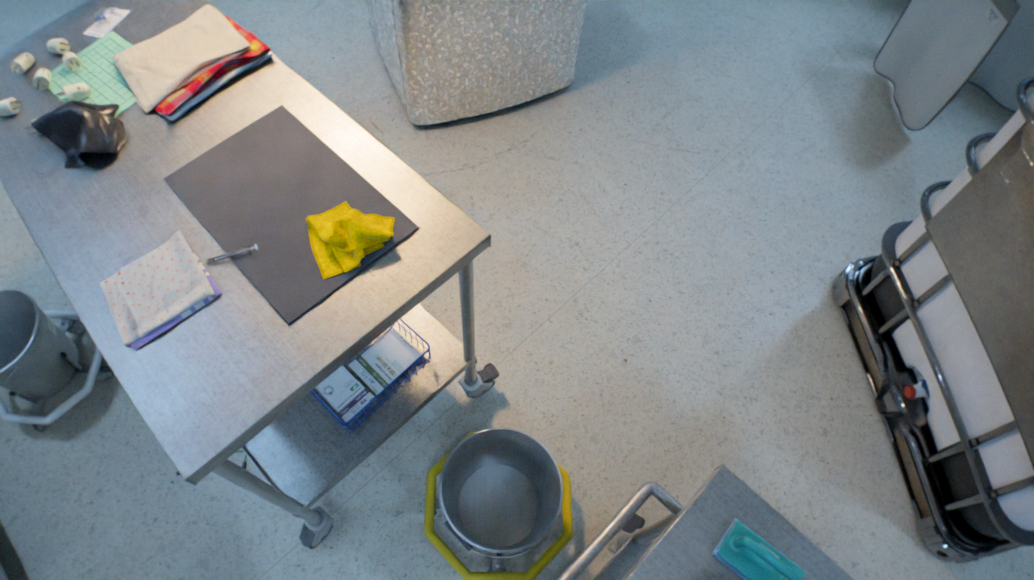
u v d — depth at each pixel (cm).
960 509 148.8
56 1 297.7
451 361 158.8
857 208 220.6
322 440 148.6
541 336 195.2
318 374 94.1
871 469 171.7
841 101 250.0
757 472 172.4
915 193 224.5
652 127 241.3
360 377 155.0
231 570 160.3
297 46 269.1
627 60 261.8
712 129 240.7
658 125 241.8
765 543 82.7
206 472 88.5
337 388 151.9
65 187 113.5
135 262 103.8
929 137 240.2
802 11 282.5
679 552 83.6
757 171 229.5
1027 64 228.6
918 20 227.5
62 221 109.3
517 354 192.1
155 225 108.3
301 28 275.8
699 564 82.7
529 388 186.3
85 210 110.5
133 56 127.8
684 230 215.7
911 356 166.6
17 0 301.5
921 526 159.3
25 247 215.6
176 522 166.6
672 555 83.4
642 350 192.4
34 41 138.4
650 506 168.3
